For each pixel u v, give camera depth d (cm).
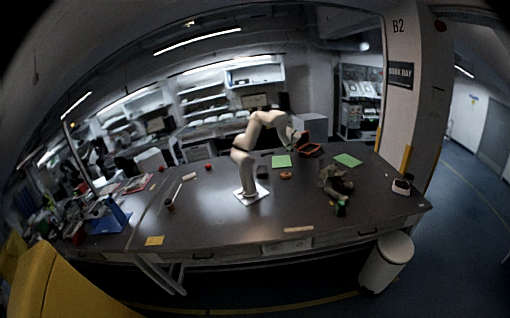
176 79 301.0
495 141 202.5
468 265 112.7
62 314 34.8
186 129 328.5
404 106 107.4
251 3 85.3
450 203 193.0
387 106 129.4
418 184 141.0
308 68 315.3
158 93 313.2
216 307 141.1
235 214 112.8
